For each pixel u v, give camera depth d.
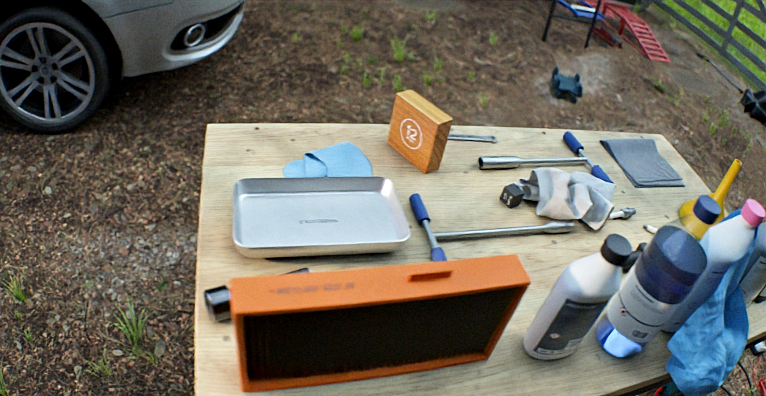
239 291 0.449
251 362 0.523
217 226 0.710
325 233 0.719
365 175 0.847
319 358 0.554
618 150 1.038
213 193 0.760
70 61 1.877
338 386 0.552
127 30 1.879
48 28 1.833
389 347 0.561
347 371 0.561
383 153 0.906
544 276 0.733
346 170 0.842
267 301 0.446
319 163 0.843
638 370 0.615
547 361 0.616
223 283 0.636
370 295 0.470
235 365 0.549
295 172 0.825
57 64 1.887
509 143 1.000
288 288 0.461
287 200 0.759
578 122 2.893
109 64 1.972
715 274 0.587
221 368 0.543
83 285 1.509
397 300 0.473
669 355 0.639
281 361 0.519
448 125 0.835
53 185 1.828
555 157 0.990
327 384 0.552
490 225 0.803
